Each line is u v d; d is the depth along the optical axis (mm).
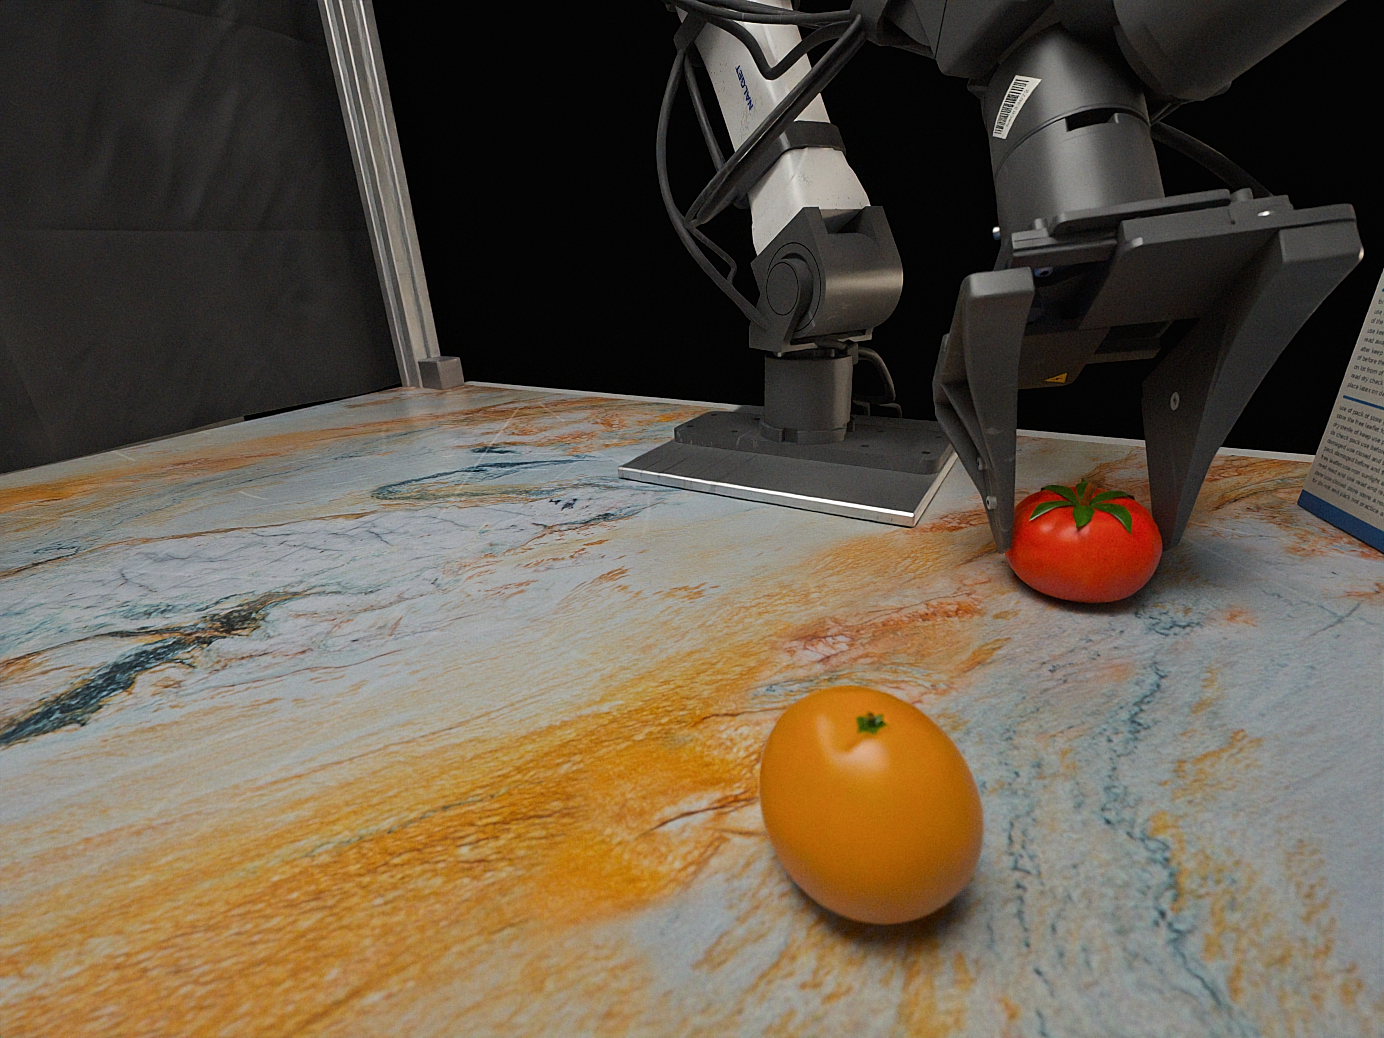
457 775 194
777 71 361
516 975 139
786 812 136
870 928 145
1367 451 304
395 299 782
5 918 157
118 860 171
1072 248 211
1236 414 225
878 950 140
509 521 381
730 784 185
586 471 463
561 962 141
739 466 429
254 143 655
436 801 185
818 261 371
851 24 304
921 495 365
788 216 383
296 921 153
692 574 307
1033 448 464
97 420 580
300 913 154
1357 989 129
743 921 148
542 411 652
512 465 485
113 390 589
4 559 363
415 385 809
